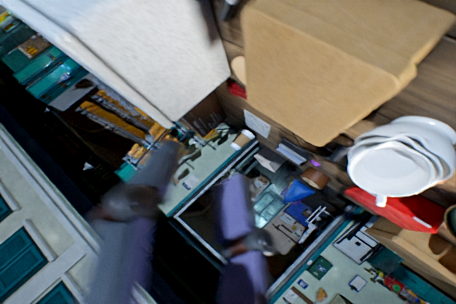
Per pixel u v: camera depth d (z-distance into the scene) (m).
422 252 0.525
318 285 2.977
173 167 0.096
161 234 3.546
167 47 0.332
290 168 4.302
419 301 2.646
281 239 7.961
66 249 3.704
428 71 0.211
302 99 0.243
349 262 3.012
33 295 3.479
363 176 0.298
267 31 0.185
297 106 0.264
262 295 0.079
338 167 0.582
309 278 3.021
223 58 0.444
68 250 3.642
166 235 3.474
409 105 0.260
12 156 4.375
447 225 0.377
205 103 0.730
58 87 4.891
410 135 0.233
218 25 0.372
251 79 0.281
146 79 0.347
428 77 0.216
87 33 0.246
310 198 5.889
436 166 0.248
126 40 0.282
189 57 0.378
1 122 3.023
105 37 0.262
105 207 0.073
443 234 0.517
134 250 0.061
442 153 0.223
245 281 0.087
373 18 0.166
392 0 0.169
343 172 0.590
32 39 5.700
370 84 0.163
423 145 0.237
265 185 8.335
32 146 2.792
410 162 0.266
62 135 4.470
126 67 0.308
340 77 0.176
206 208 8.139
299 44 0.174
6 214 4.064
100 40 0.260
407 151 0.256
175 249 3.432
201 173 3.793
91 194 3.832
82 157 4.209
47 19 0.247
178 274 3.298
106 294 0.054
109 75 0.299
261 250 0.096
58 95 4.962
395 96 0.261
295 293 2.974
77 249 3.624
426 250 0.530
